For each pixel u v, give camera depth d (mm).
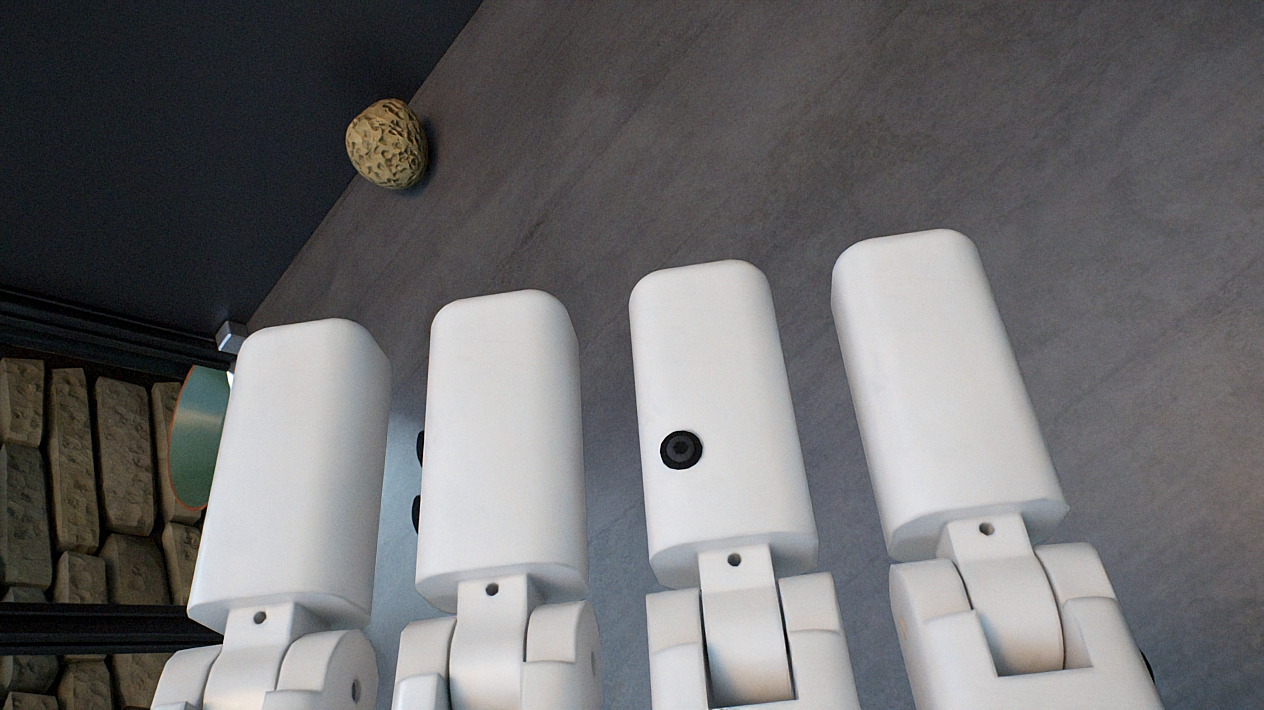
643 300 86
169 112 594
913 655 69
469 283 565
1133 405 309
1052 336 331
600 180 509
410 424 572
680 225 462
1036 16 363
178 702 70
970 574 69
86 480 1263
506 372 83
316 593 75
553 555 74
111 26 542
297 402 84
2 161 572
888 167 392
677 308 84
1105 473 309
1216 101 314
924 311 80
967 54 379
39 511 1183
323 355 87
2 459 1198
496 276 550
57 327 654
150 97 582
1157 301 311
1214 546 285
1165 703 284
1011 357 78
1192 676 281
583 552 79
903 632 72
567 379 85
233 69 591
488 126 591
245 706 71
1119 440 309
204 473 1111
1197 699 278
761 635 68
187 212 652
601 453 461
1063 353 327
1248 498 282
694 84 479
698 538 72
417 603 527
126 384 1429
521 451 78
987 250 354
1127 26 339
